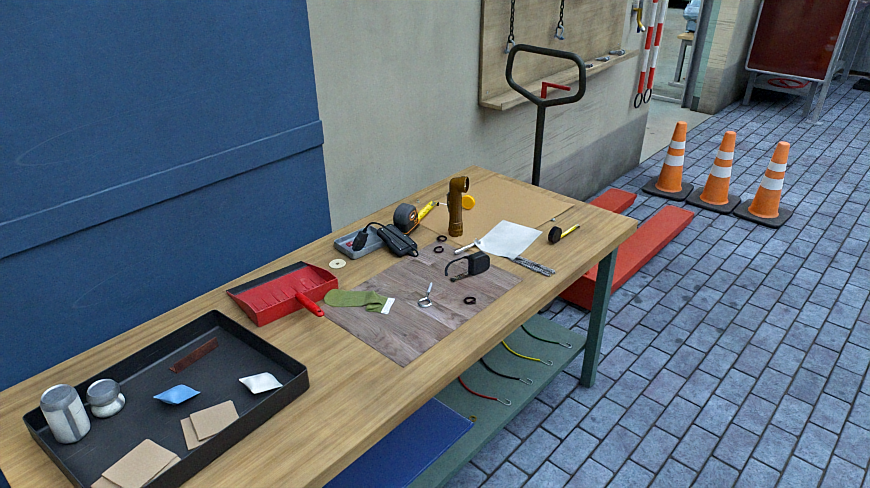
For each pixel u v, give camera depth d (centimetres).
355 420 127.4
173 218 168.1
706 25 496.3
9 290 142.9
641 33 358.1
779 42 486.6
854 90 571.1
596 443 214.6
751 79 525.0
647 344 260.4
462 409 202.6
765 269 309.3
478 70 254.3
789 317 275.1
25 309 147.0
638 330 268.6
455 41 237.2
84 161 145.5
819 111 487.6
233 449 121.2
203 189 172.0
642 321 273.7
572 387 238.6
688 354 254.5
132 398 133.2
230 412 128.3
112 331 166.1
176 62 153.8
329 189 214.3
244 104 172.4
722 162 357.3
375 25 204.2
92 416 128.8
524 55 272.4
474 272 172.8
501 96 265.9
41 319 150.7
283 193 193.9
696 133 478.5
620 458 208.9
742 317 275.5
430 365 141.7
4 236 137.0
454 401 205.7
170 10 148.3
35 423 124.4
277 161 187.8
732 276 304.5
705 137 470.8
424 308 160.7
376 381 137.4
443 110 246.2
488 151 280.7
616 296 290.6
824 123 494.6
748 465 205.6
